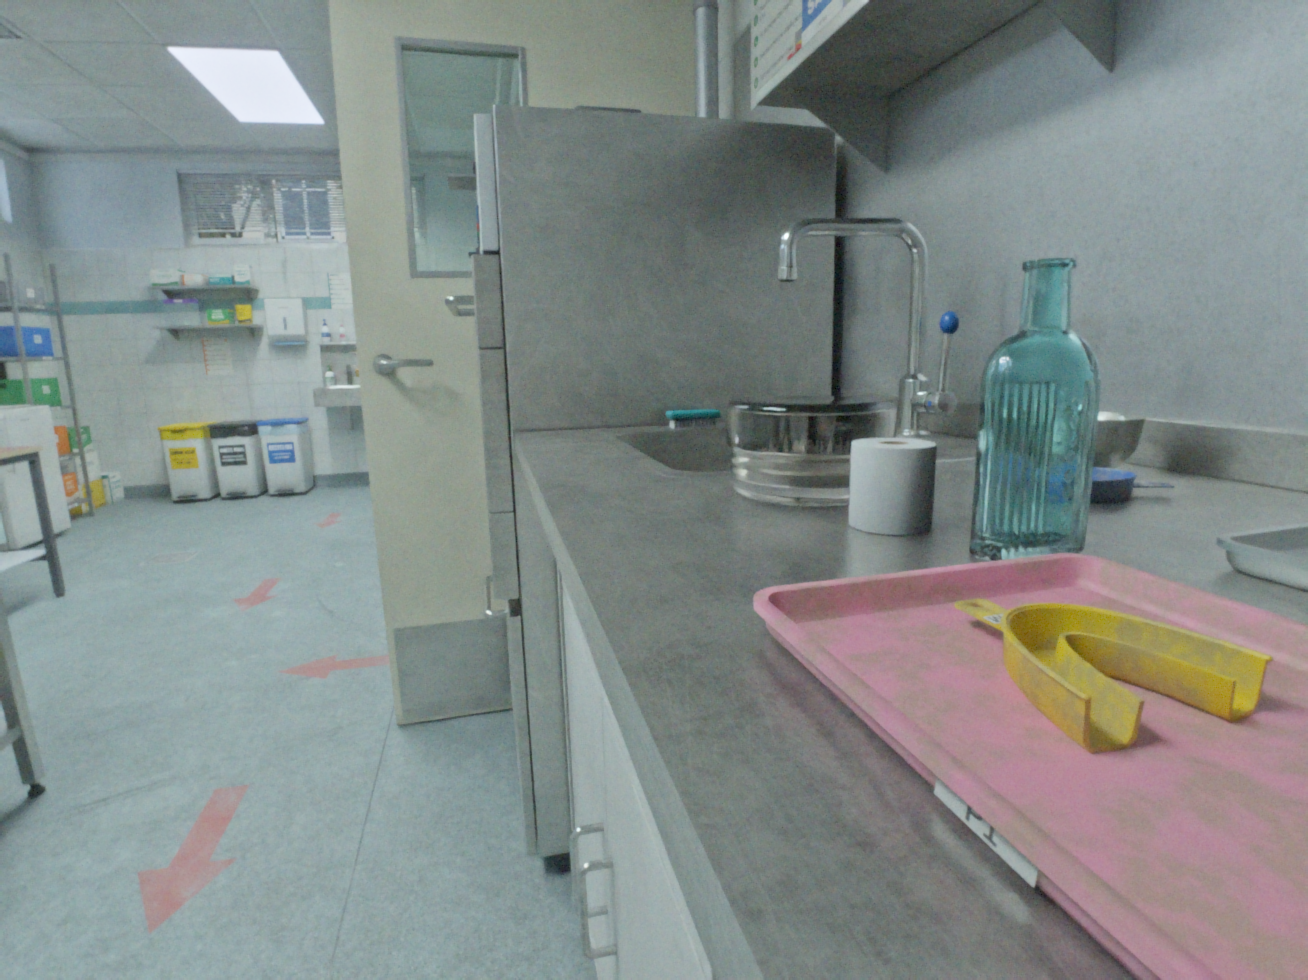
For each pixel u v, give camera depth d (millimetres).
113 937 1151
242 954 1125
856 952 127
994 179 847
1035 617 245
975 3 755
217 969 1093
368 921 1201
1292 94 514
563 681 1200
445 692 1890
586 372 1133
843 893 142
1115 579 301
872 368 1157
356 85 1563
